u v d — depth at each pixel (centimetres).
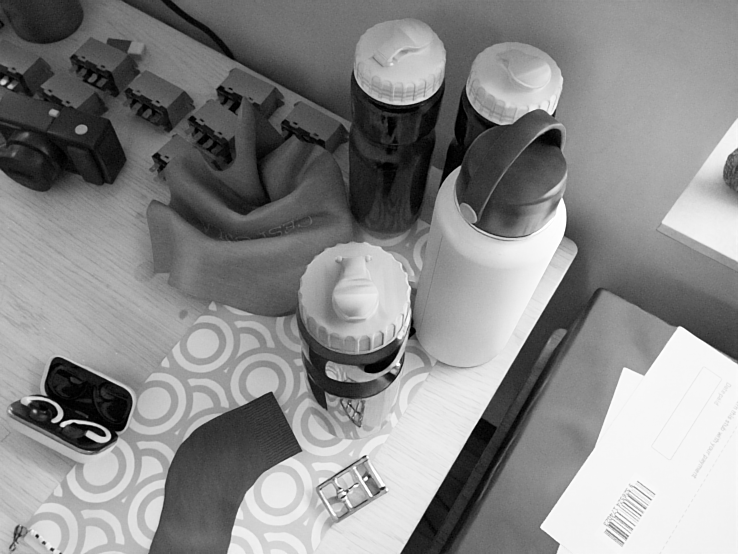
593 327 62.9
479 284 51.0
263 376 64.3
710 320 72.5
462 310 55.2
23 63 76.5
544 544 54.5
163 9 86.2
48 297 67.6
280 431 61.8
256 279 67.8
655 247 68.9
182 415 62.5
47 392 62.6
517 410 75.9
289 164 67.4
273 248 66.4
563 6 54.4
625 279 75.3
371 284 42.1
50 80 75.5
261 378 64.2
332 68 76.3
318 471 60.5
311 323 42.9
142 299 67.7
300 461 60.9
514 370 106.7
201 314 67.1
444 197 49.9
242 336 66.1
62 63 81.1
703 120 55.1
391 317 42.5
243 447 61.1
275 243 66.6
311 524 58.6
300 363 65.0
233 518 58.4
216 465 60.3
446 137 74.2
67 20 81.5
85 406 61.7
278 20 75.3
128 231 71.1
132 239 70.7
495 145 42.7
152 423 62.1
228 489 59.4
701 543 54.7
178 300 67.7
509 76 51.7
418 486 60.3
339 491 58.9
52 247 70.1
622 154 62.3
